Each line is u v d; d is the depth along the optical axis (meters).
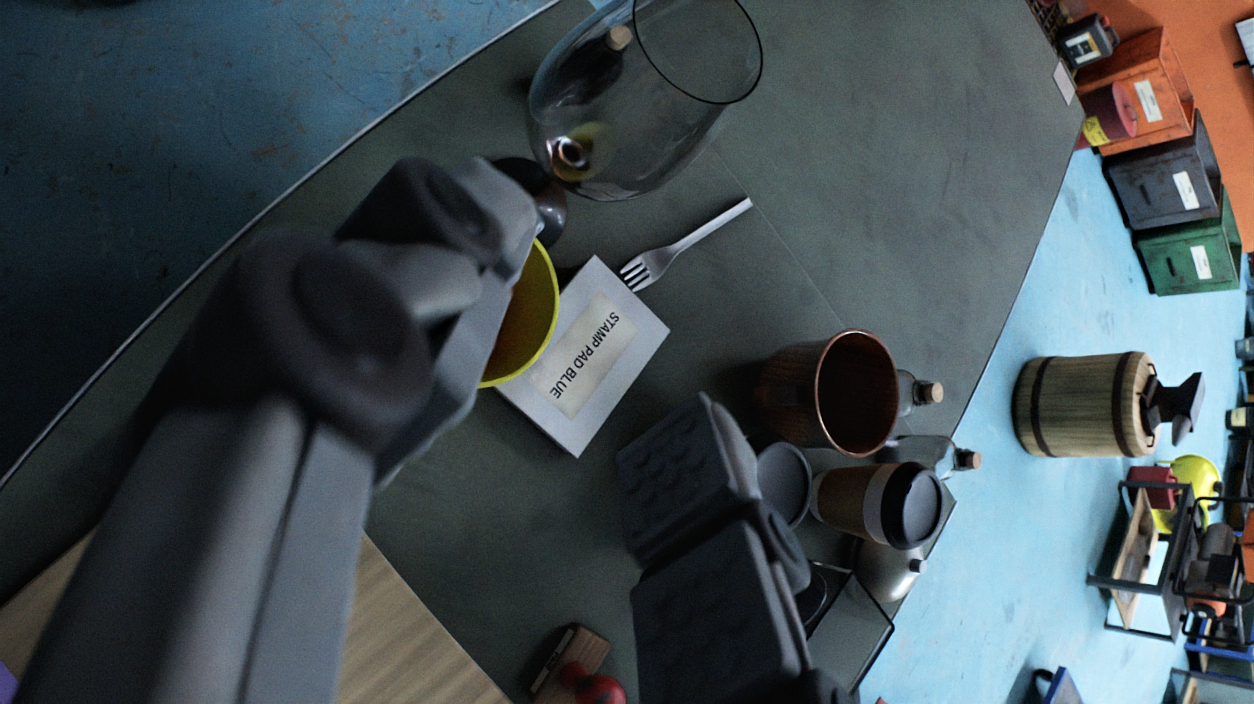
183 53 1.059
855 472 0.470
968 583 2.107
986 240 0.686
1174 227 2.899
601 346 0.417
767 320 0.503
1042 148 0.791
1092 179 2.916
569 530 0.416
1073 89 0.881
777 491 0.365
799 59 0.559
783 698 0.053
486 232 0.056
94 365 0.970
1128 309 3.034
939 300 0.629
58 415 0.273
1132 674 3.018
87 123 0.964
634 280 0.439
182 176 1.064
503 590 0.392
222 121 1.103
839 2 0.597
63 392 0.937
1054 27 2.660
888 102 0.617
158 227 1.040
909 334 0.601
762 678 0.053
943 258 0.639
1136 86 2.501
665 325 0.441
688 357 0.466
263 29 1.141
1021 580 2.299
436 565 0.373
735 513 0.076
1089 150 2.942
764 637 0.056
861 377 0.463
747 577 0.063
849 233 0.569
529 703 0.393
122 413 0.292
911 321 0.604
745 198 0.501
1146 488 2.809
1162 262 3.043
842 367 0.476
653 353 0.435
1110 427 1.912
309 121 1.191
